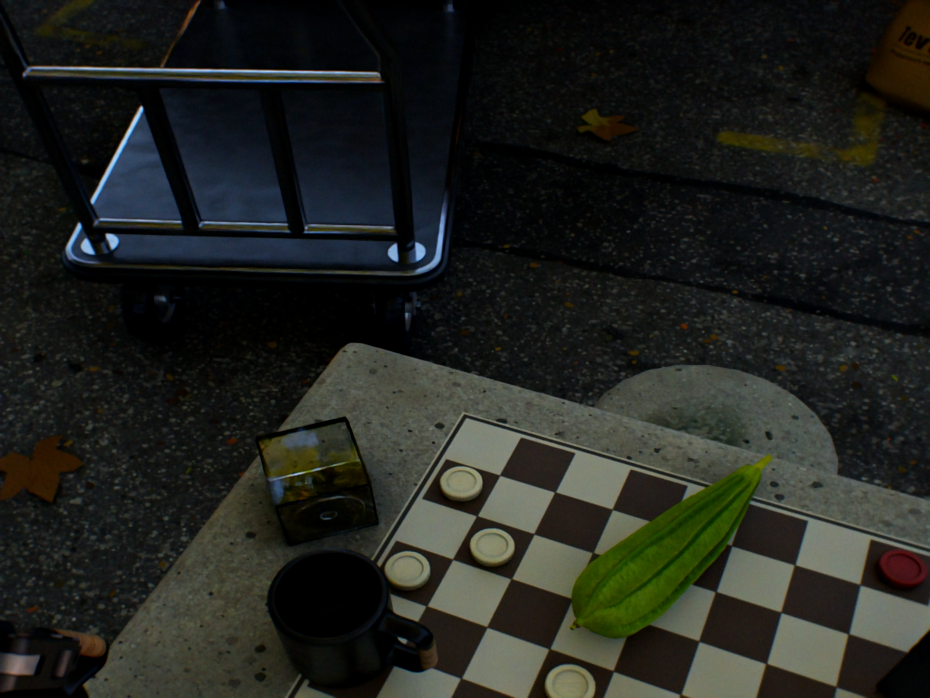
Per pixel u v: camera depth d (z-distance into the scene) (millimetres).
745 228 2185
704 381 1327
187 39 2264
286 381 1901
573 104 2539
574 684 735
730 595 793
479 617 784
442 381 958
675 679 745
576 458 890
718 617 780
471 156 2392
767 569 808
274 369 1923
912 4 2321
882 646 760
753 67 2642
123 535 1668
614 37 2766
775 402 1299
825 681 742
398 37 2250
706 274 2084
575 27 2809
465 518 849
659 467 882
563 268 2107
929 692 687
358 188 1864
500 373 1903
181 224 1700
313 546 833
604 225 2202
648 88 2583
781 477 872
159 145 1544
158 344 1977
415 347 1956
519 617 783
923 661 670
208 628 783
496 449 899
